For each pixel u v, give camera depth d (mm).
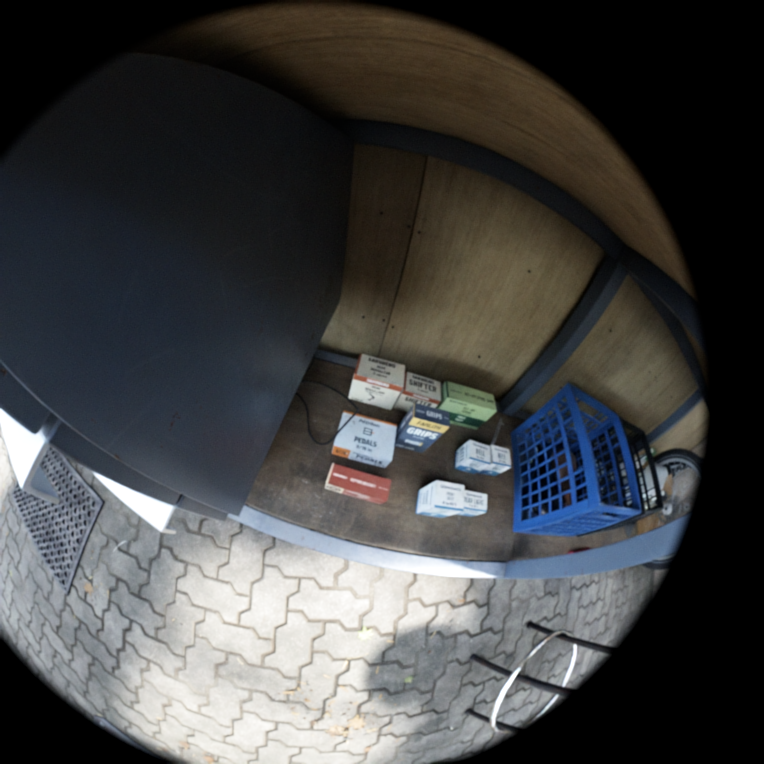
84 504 546
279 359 265
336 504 479
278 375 277
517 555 354
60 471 609
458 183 281
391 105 128
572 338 331
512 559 351
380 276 535
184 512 614
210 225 95
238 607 451
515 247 324
